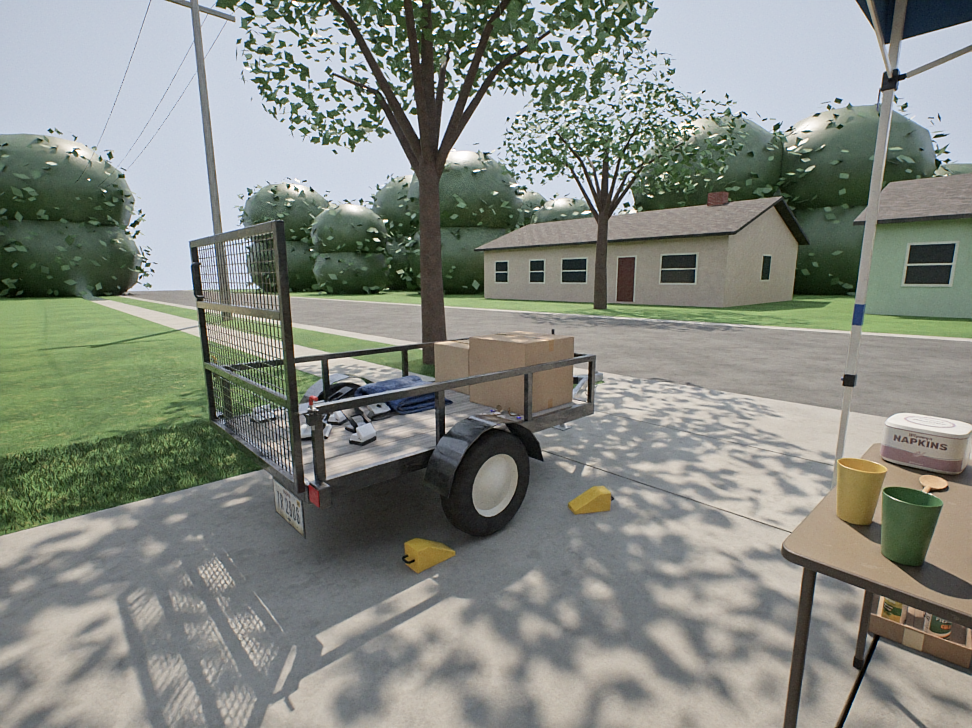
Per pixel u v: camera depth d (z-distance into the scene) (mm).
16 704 1419
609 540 2285
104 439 3713
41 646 1643
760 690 1453
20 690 1467
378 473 2044
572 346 3000
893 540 841
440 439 2218
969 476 1204
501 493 2345
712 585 1948
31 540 2313
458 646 1633
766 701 1415
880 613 1774
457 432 2209
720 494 2761
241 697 1438
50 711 1395
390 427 2562
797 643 925
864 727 1332
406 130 6338
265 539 2310
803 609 909
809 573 894
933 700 1415
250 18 6928
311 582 1981
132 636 1687
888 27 1919
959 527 961
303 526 1921
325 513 2563
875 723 1344
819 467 3142
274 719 1366
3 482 2966
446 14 5700
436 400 2221
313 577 2014
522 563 2105
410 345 3486
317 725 1347
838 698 1424
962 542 907
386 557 2156
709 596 1881
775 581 1971
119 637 1682
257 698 1435
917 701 1412
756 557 2140
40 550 2227
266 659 1582
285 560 2137
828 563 843
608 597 1878
